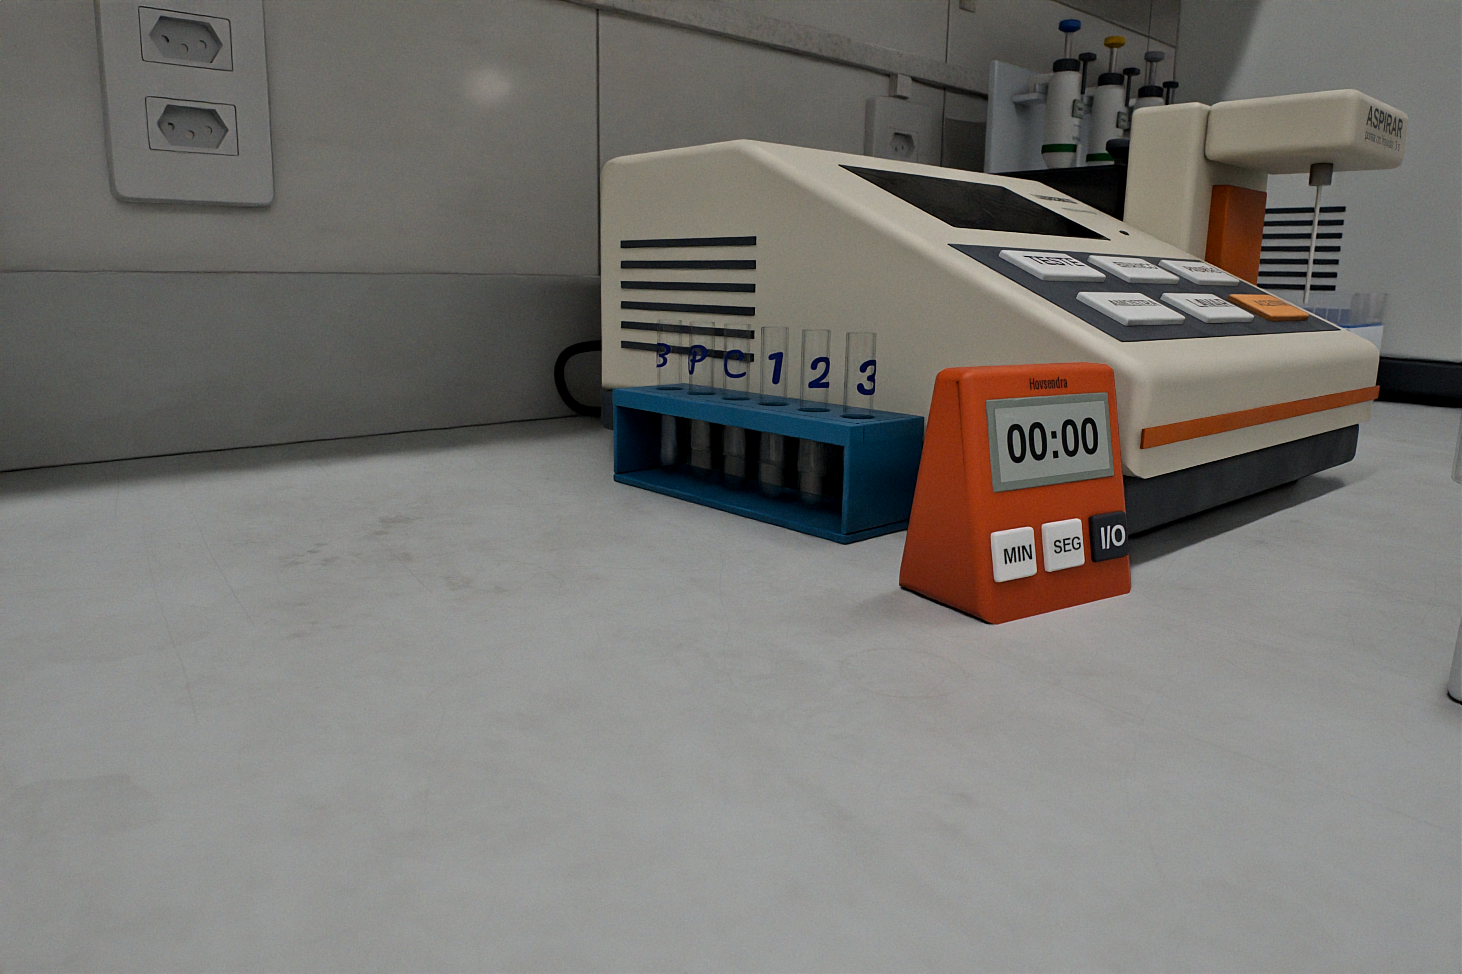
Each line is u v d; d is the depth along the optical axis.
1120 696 0.240
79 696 0.229
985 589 0.289
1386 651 0.271
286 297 0.560
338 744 0.209
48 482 0.462
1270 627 0.290
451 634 0.275
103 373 0.505
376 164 0.599
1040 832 0.180
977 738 0.217
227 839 0.173
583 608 0.299
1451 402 0.895
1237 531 0.404
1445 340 0.838
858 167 0.481
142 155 0.507
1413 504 0.460
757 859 0.171
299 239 0.577
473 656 0.260
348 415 0.595
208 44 0.525
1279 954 0.146
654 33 0.714
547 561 0.347
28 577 0.318
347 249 0.597
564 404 0.696
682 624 0.286
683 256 0.501
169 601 0.298
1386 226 0.861
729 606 0.303
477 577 0.327
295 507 0.420
